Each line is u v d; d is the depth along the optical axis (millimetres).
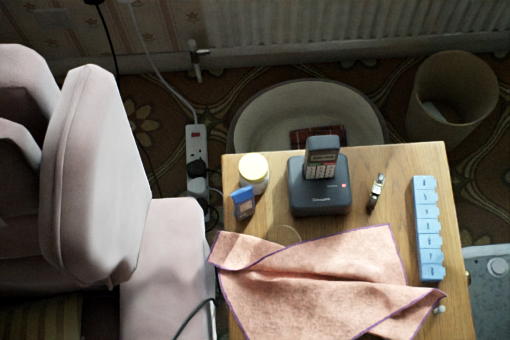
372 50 1965
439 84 1871
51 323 1204
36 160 857
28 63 848
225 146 1929
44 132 912
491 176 1884
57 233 793
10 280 1181
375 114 1830
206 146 1901
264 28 1737
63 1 1669
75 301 1248
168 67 1988
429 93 1912
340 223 1207
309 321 1146
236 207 1134
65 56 1921
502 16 1758
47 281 1185
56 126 800
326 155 1084
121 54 1928
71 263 827
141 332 1132
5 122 807
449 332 1139
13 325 1197
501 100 1961
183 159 1918
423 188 1203
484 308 1520
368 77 1994
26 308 1221
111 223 903
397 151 1251
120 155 913
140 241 1087
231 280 1173
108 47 1889
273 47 1823
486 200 1860
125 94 1991
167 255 1175
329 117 1926
